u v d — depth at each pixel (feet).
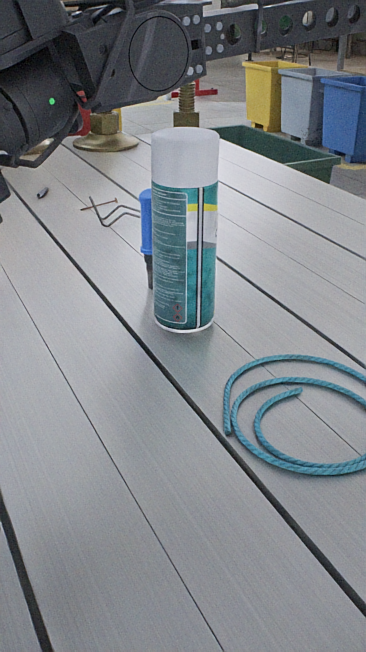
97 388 1.735
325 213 3.043
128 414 1.631
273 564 1.210
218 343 1.951
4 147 1.287
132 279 2.364
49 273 2.410
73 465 1.459
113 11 1.418
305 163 5.967
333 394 1.712
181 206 1.797
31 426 1.585
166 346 1.934
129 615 1.110
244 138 7.487
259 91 13.828
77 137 4.500
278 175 3.632
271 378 1.781
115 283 2.332
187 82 1.492
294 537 1.270
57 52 1.460
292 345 1.942
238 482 1.411
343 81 11.959
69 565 1.206
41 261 2.512
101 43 1.294
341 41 19.488
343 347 1.932
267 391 1.725
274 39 1.644
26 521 1.305
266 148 7.136
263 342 1.957
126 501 1.358
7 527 2.144
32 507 1.340
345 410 1.648
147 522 1.306
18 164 1.216
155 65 1.385
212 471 1.443
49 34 1.269
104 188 3.392
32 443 1.527
